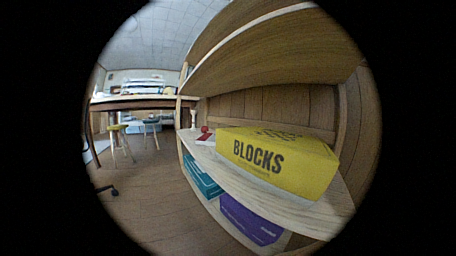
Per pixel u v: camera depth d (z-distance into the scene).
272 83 0.298
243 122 0.433
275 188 0.099
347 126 0.098
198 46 0.331
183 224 0.190
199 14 0.464
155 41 0.730
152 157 0.742
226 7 0.085
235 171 0.171
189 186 0.511
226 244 0.124
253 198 0.096
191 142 0.332
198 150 0.264
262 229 0.101
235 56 0.159
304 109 0.228
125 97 0.314
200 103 0.859
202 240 0.127
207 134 0.428
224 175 0.155
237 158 0.162
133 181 0.283
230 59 0.173
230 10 0.101
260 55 0.142
